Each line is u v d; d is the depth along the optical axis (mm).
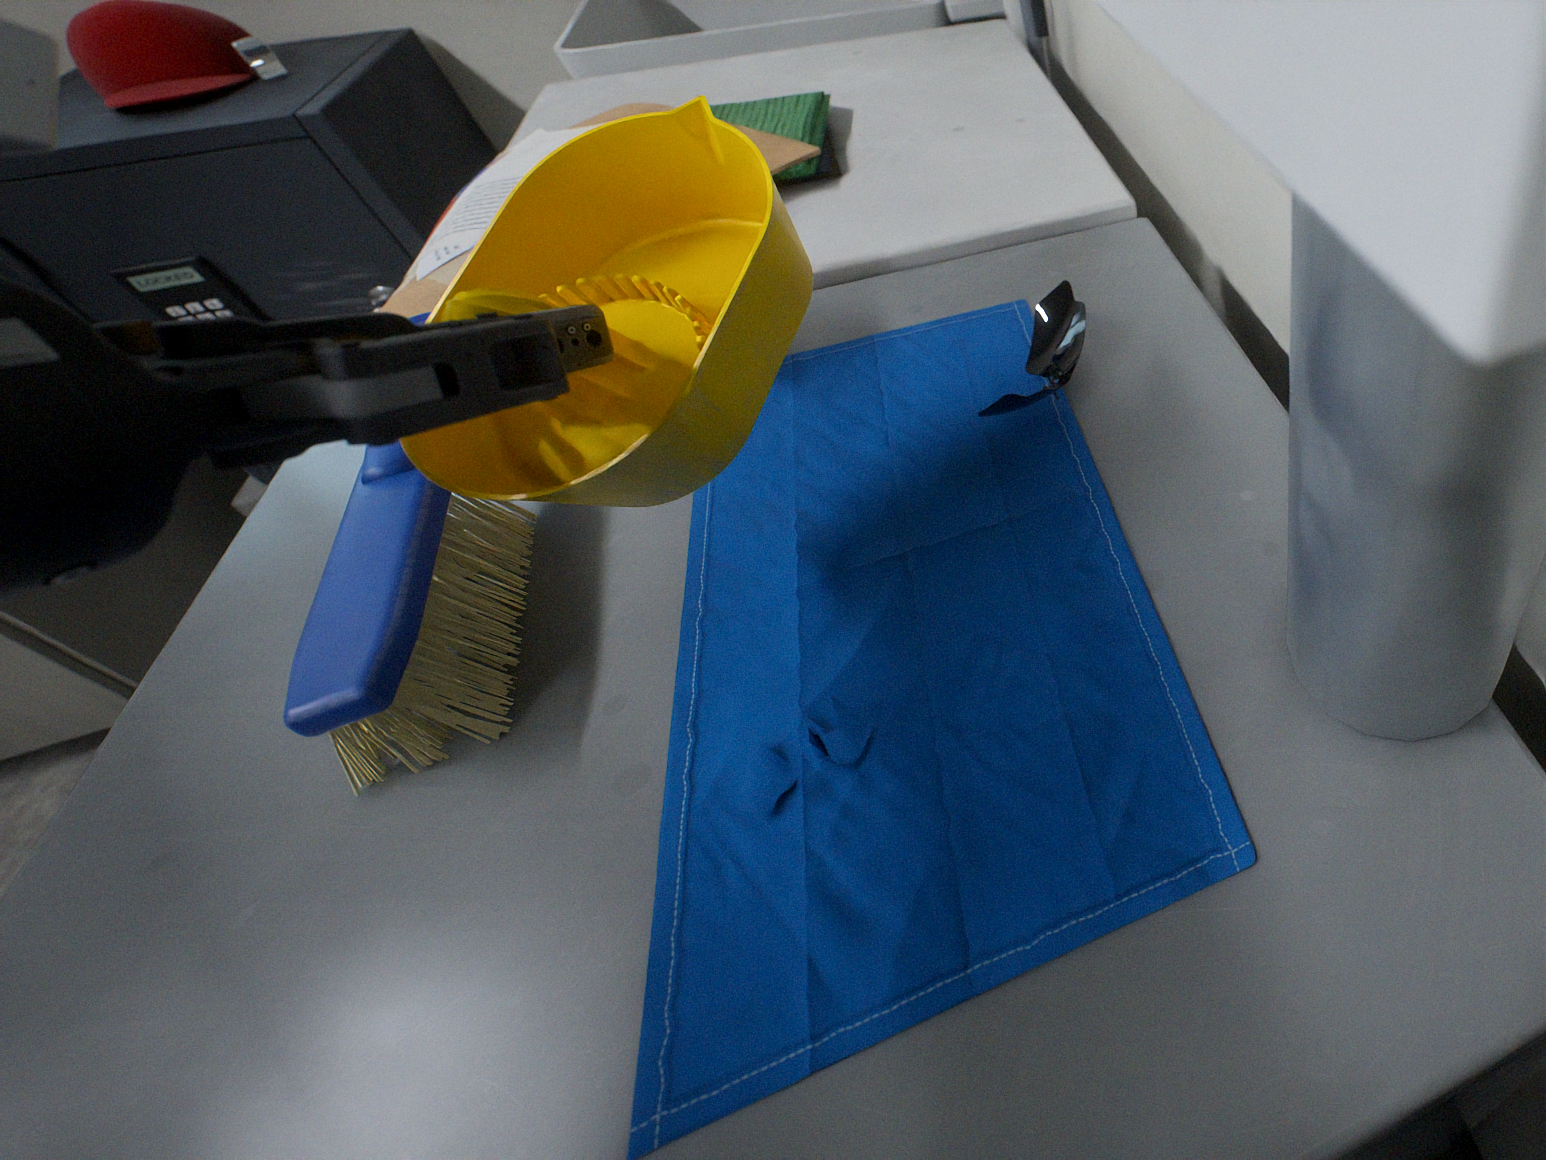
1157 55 172
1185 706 354
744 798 328
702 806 327
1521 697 459
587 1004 279
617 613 399
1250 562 413
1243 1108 255
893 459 472
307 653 316
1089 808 323
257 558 430
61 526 174
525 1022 276
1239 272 699
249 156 1106
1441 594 269
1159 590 402
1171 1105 256
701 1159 249
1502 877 302
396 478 384
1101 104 999
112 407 179
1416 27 86
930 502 447
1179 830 316
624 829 322
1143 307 586
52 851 321
